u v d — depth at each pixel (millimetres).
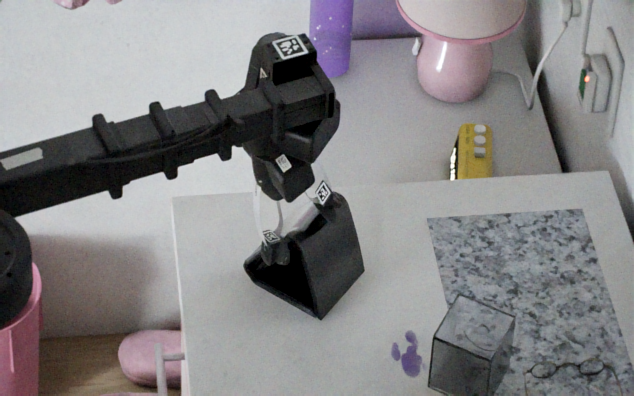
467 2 2743
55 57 2968
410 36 3037
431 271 2405
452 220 2472
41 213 3155
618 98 2561
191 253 2408
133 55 2986
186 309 2339
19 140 3057
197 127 1920
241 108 1947
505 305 2367
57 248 3206
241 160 3144
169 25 2960
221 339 2306
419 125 2860
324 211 2291
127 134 1904
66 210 3159
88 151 1880
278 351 2296
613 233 2470
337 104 2056
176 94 3044
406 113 2878
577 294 2386
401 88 2920
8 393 3107
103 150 1882
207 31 2977
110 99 3032
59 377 3270
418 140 2836
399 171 2785
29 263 1776
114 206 3167
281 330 2321
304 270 2381
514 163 2809
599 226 2478
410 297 2371
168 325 3349
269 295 2362
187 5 2942
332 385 2261
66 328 3321
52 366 3287
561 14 2700
